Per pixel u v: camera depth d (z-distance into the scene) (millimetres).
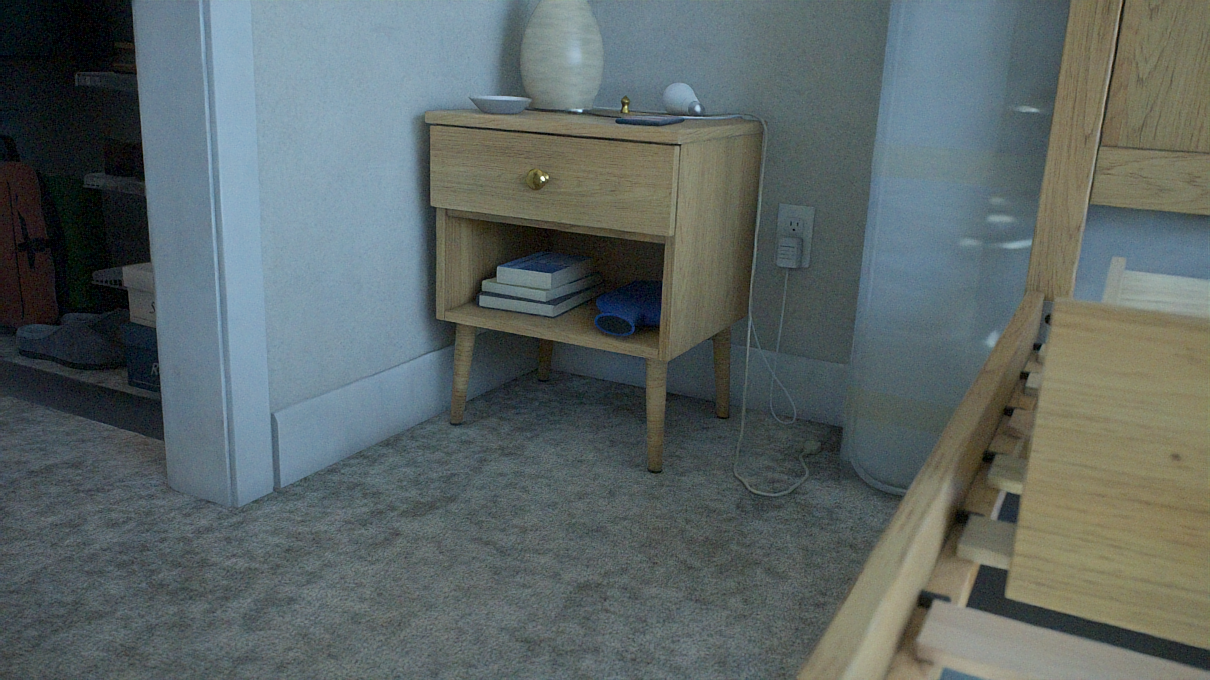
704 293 1716
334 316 1648
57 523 1438
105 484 1568
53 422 1807
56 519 1449
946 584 716
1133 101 1300
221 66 1352
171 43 1360
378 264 1725
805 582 1365
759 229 1961
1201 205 1285
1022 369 1224
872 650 548
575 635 1217
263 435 1530
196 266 1431
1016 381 1169
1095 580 691
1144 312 645
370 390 1738
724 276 1789
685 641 1215
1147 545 671
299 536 1431
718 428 1919
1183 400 642
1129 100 1302
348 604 1263
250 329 1473
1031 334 1266
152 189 1438
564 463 1725
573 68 1809
